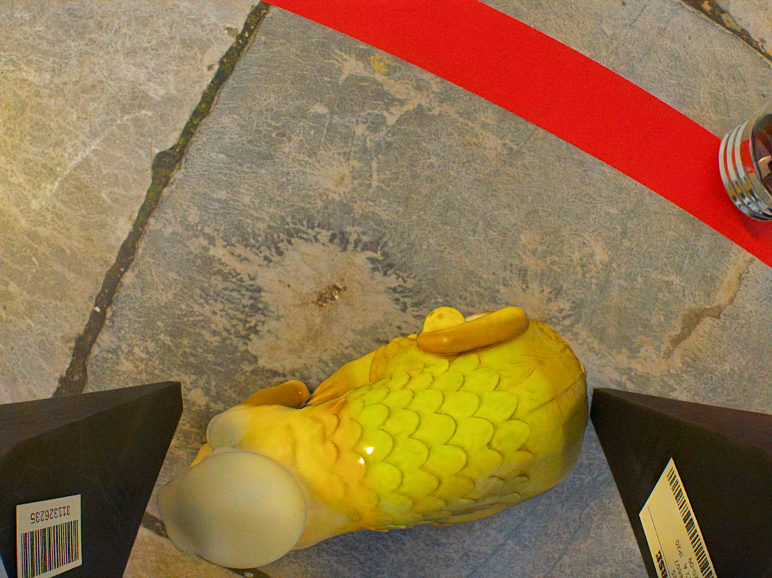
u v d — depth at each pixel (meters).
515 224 0.133
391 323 0.130
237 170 0.131
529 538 0.127
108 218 0.129
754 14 0.141
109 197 0.129
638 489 0.081
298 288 0.130
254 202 0.131
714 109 0.138
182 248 0.129
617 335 0.132
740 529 0.053
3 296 0.126
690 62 0.138
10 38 0.131
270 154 0.132
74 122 0.130
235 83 0.133
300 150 0.132
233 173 0.131
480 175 0.133
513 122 0.135
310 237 0.131
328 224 0.131
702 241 0.135
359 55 0.134
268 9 0.134
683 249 0.134
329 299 0.130
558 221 0.133
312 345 0.129
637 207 0.134
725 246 0.135
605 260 0.133
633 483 0.083
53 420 0.062
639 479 0.081
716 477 0.060
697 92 0.138
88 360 0.126
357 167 0.132
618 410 0.092
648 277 0.133
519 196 0.133
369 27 0.135
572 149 0.135
